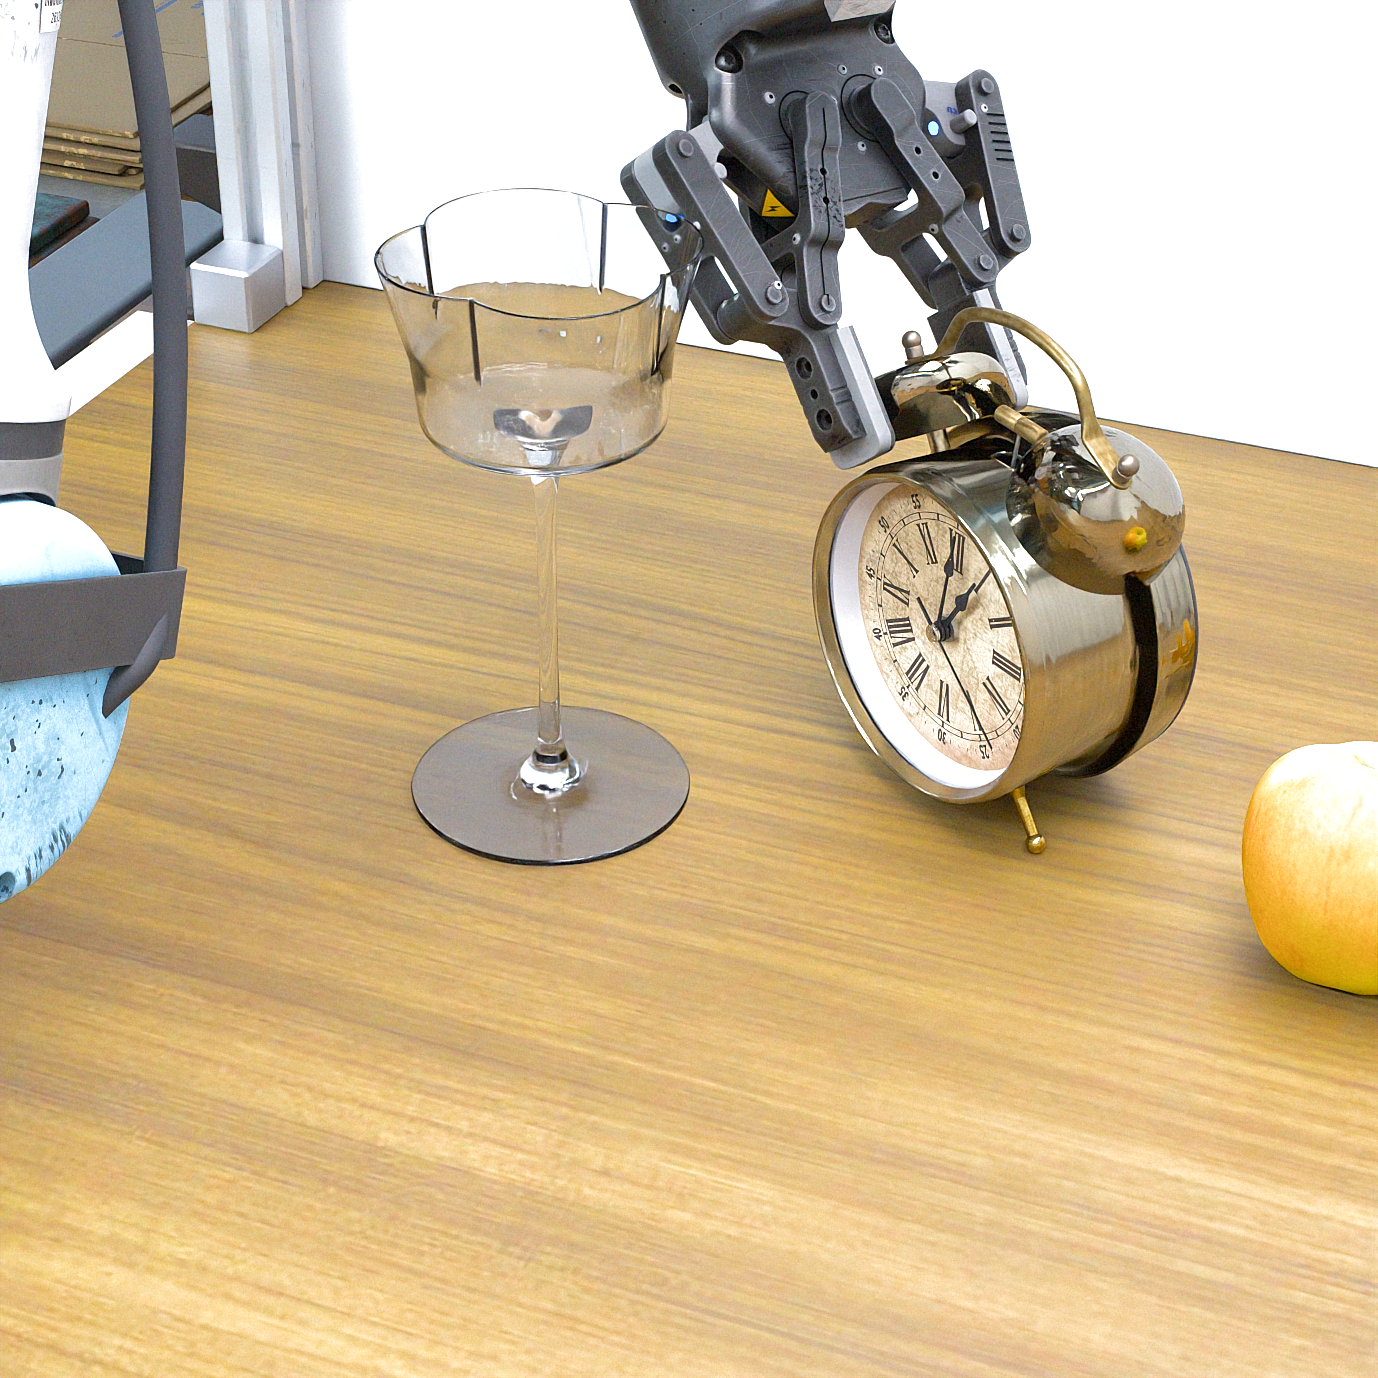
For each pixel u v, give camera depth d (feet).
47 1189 2.181
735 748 2.738
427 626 2.934
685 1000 2.395
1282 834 2.324
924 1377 2.020
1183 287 3.248
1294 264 3.181
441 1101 2.277
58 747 1.906
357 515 3.144
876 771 2.706
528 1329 2.057
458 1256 2.122
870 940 2.471
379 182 3.597
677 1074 2.310
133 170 11.844
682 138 2.468
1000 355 2.635
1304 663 2.890
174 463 1.955
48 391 1.863
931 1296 2.091
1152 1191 2.194
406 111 3.526
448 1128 2.249
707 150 2.514
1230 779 2.701
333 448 3.287
